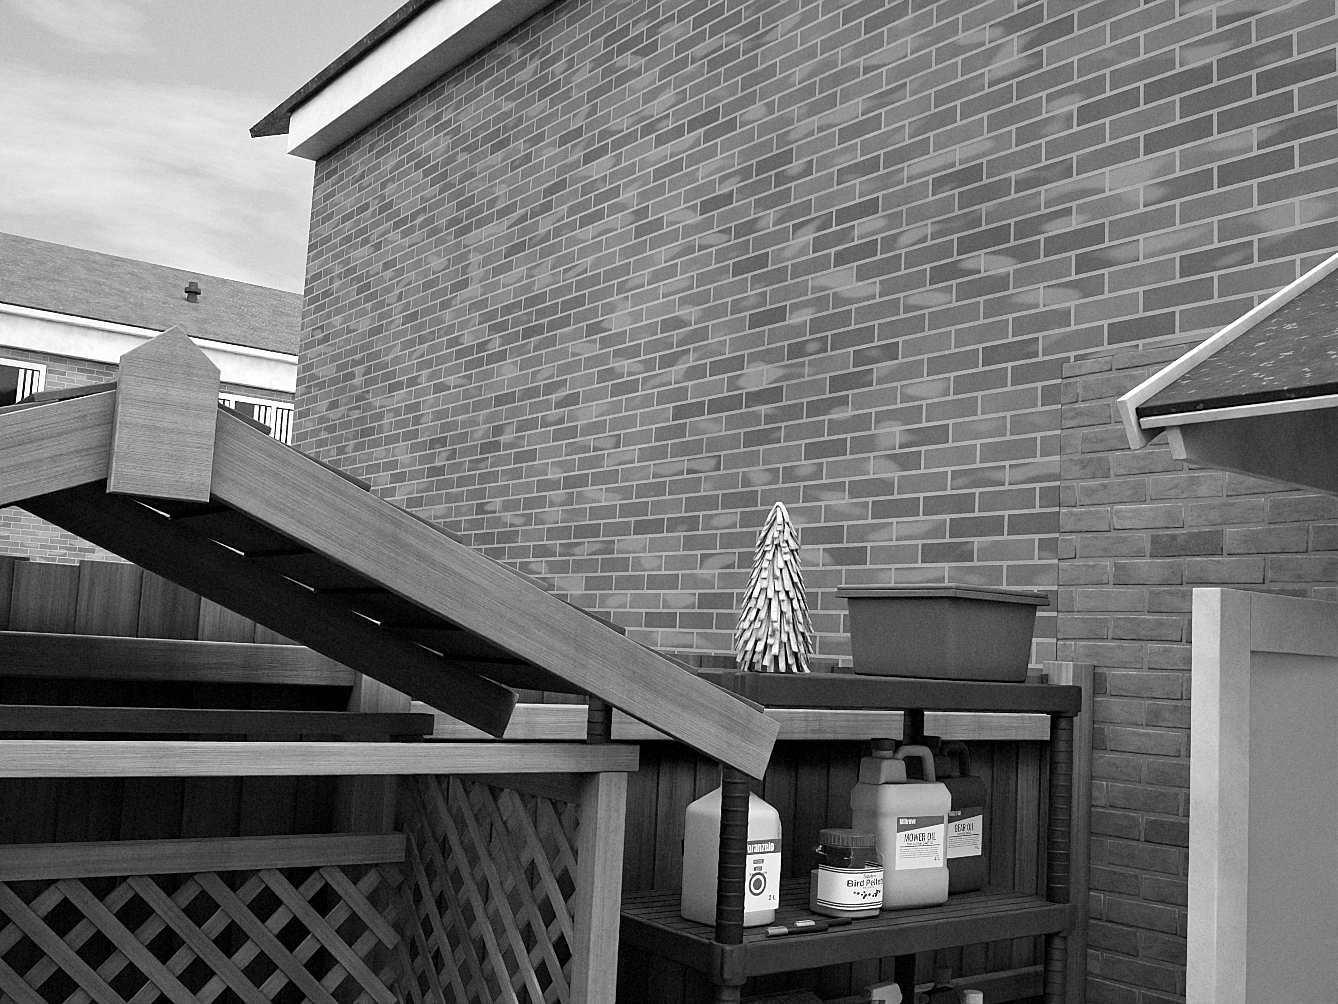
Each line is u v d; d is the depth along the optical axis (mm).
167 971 1922
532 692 2645
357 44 7759
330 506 1469
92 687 2139
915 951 2305
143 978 2161
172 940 2191
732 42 5273
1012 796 3523
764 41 5109
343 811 2344
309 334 8582
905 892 2432
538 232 6344
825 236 4709
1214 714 2476
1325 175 3253
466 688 2351
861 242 4559
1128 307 3674
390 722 2206
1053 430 3834
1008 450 3957
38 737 2086
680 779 2854
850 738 3100
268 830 2303
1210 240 3491
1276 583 3248
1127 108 3743
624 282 5705
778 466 4778
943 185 4281
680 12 5588
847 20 4737
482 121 6945
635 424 5524
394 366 7482
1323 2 3300
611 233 5829
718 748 1782
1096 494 3693
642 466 5451
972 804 2665
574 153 6157
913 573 4207
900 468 4300
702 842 2229
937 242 4276
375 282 7824
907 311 4350
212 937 1971
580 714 2651
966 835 2649
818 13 4870
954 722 3323
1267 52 3411
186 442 1358
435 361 7074
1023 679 2655
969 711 3434
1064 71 3936
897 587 2625
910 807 2451
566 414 5964
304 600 2179
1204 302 3486
